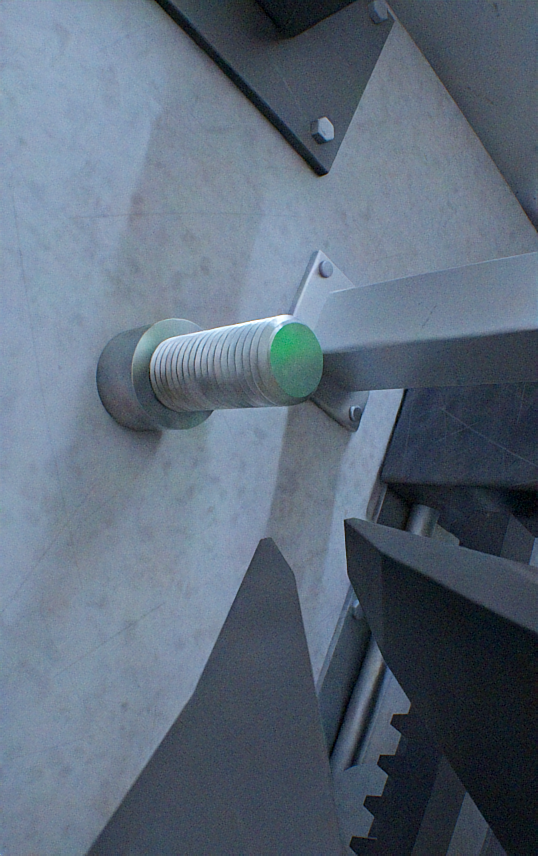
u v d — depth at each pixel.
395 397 0.271
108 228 0.180
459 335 0.183
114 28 0.179
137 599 0.188
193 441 0.202
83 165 0.174
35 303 0.166
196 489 0.202
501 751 0.059
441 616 0.064
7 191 0.160
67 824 0.171
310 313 0.231
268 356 0.135
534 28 0.284
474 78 0.323
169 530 0.196
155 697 0.192
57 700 0.170
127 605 0.186
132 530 0.187
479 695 0.060
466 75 0.323
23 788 0.163
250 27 0.209
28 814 0.163
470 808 0.177
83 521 0.176
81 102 0.173
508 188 0.344
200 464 0.203
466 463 0.232
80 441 0.176
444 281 0.197
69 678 0.173
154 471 0.192
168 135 0.193
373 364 0.217
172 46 0.193
